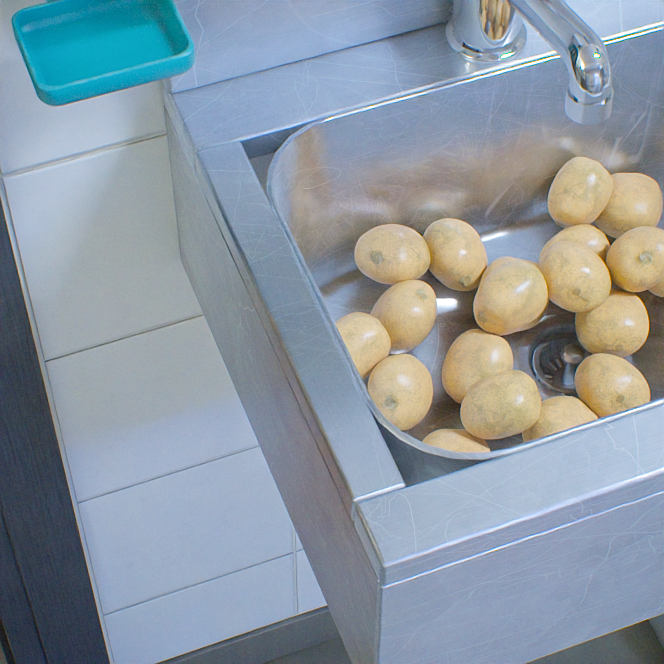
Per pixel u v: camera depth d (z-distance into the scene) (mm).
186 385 1311
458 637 932
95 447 1330
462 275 1100
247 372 1053
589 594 953
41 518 1366
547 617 956
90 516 1405
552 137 1113
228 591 1593
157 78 907
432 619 901
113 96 1047
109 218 1131
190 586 1560
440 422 1062
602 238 1097
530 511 852
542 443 879
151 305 1219
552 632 975
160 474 1395
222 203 983
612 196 1134
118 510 1413
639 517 899
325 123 1027
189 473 1410
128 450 1351
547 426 1013
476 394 1002
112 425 1316
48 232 1120
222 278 1041
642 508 891
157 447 1363
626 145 1146
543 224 1165
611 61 1082
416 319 1059
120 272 1178
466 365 1039
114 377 1269
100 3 940
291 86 1044
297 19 1028
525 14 968
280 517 1522
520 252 1150
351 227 1103
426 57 1060
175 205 1139
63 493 1350
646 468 868
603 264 1063
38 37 929
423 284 1076
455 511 853
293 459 986
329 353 915
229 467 1426
